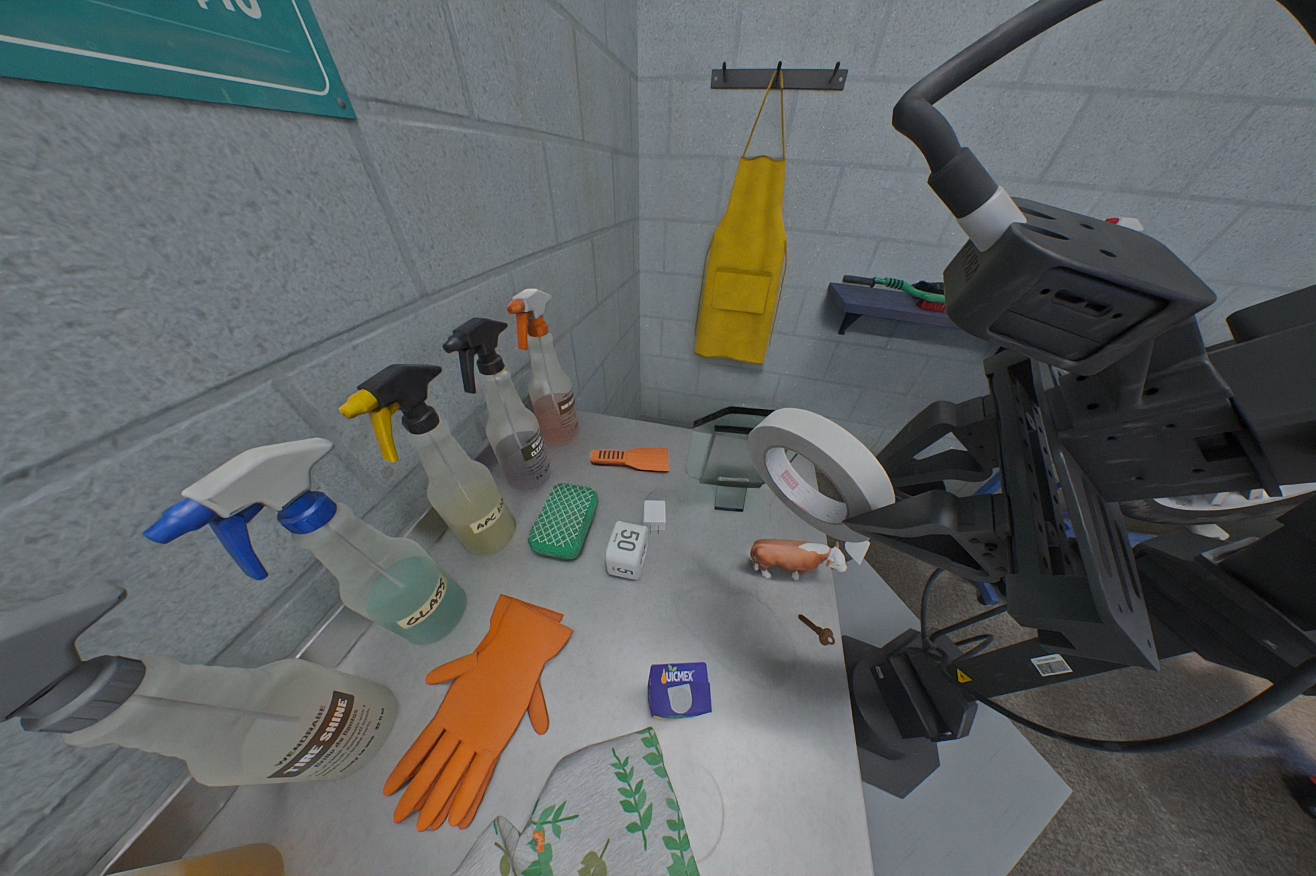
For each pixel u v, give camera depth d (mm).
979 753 422
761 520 533
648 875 241
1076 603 84
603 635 396
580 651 381
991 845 354
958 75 69
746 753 308
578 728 323
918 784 394
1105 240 73
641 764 293
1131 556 103
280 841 248
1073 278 68
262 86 222
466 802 267
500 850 246
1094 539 87
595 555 481
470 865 239
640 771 289
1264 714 145
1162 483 93
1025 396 157
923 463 188
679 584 449
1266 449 71
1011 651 309
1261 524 1187
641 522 528
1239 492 844
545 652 367
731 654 380
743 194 1037
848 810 274
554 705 337
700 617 415
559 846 249
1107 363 75
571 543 454
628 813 271
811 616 414
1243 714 151
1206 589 175
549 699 342
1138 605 89
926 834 364
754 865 249
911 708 370
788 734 319
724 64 810
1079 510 88
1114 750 200
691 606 426
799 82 844
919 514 139
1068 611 85
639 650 383
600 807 272
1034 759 413
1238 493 845
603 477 601
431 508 468
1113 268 64
